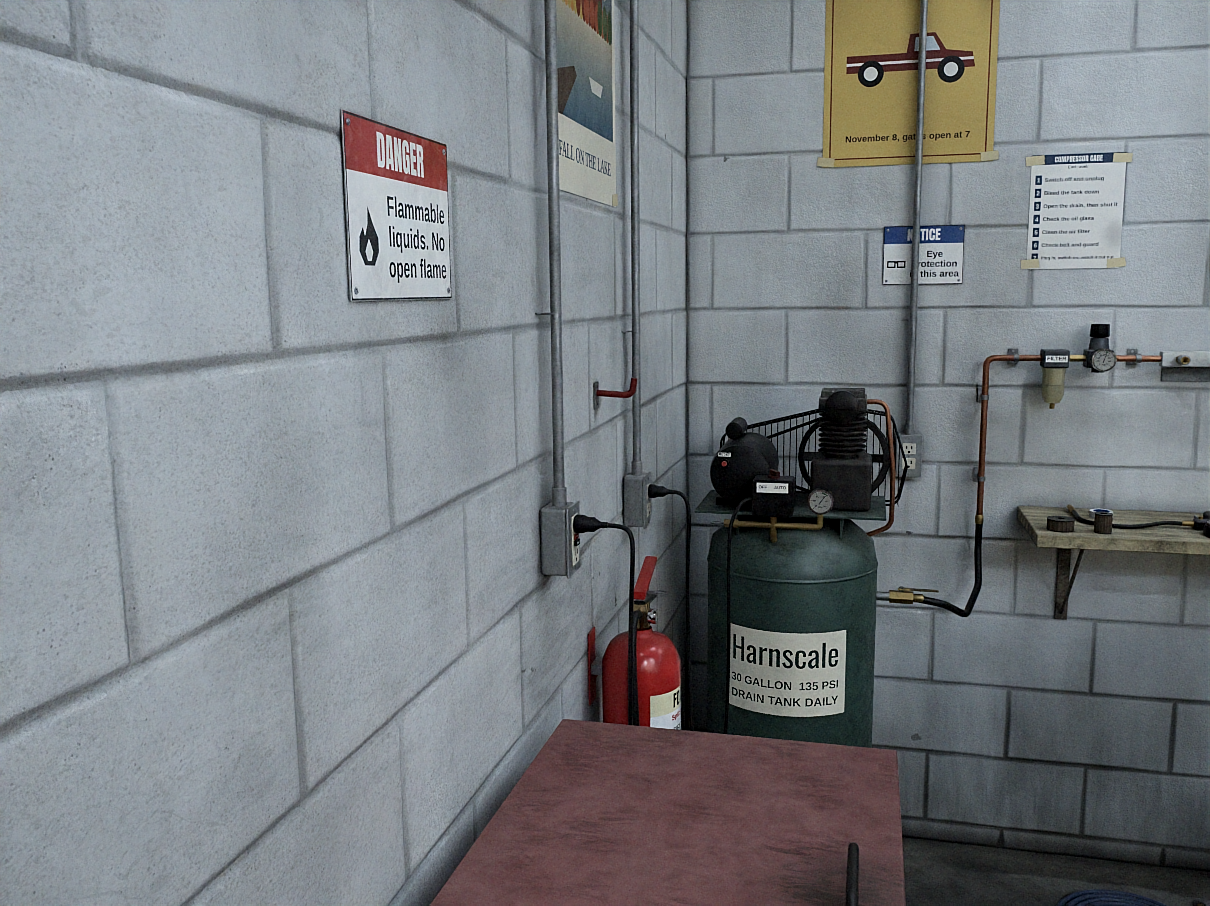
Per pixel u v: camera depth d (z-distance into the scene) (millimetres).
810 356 2771
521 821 1272
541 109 1563
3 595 608
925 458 2738
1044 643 2735
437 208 1192
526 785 1365
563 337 1708
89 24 663
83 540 669
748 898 1106
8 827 617
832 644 2361
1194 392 2556
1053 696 2750
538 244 1566
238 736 843
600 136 1895
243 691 848
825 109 2665
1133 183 2519
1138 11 2461
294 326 908
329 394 970
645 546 2394
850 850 1125
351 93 995
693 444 2886
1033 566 2712
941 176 2623
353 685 1032
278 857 906
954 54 2571
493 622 1420
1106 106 2508
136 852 727
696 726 3011
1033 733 2778
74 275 655
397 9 1085
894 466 2454
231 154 812
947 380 2694
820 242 2720
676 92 2611
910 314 2664
